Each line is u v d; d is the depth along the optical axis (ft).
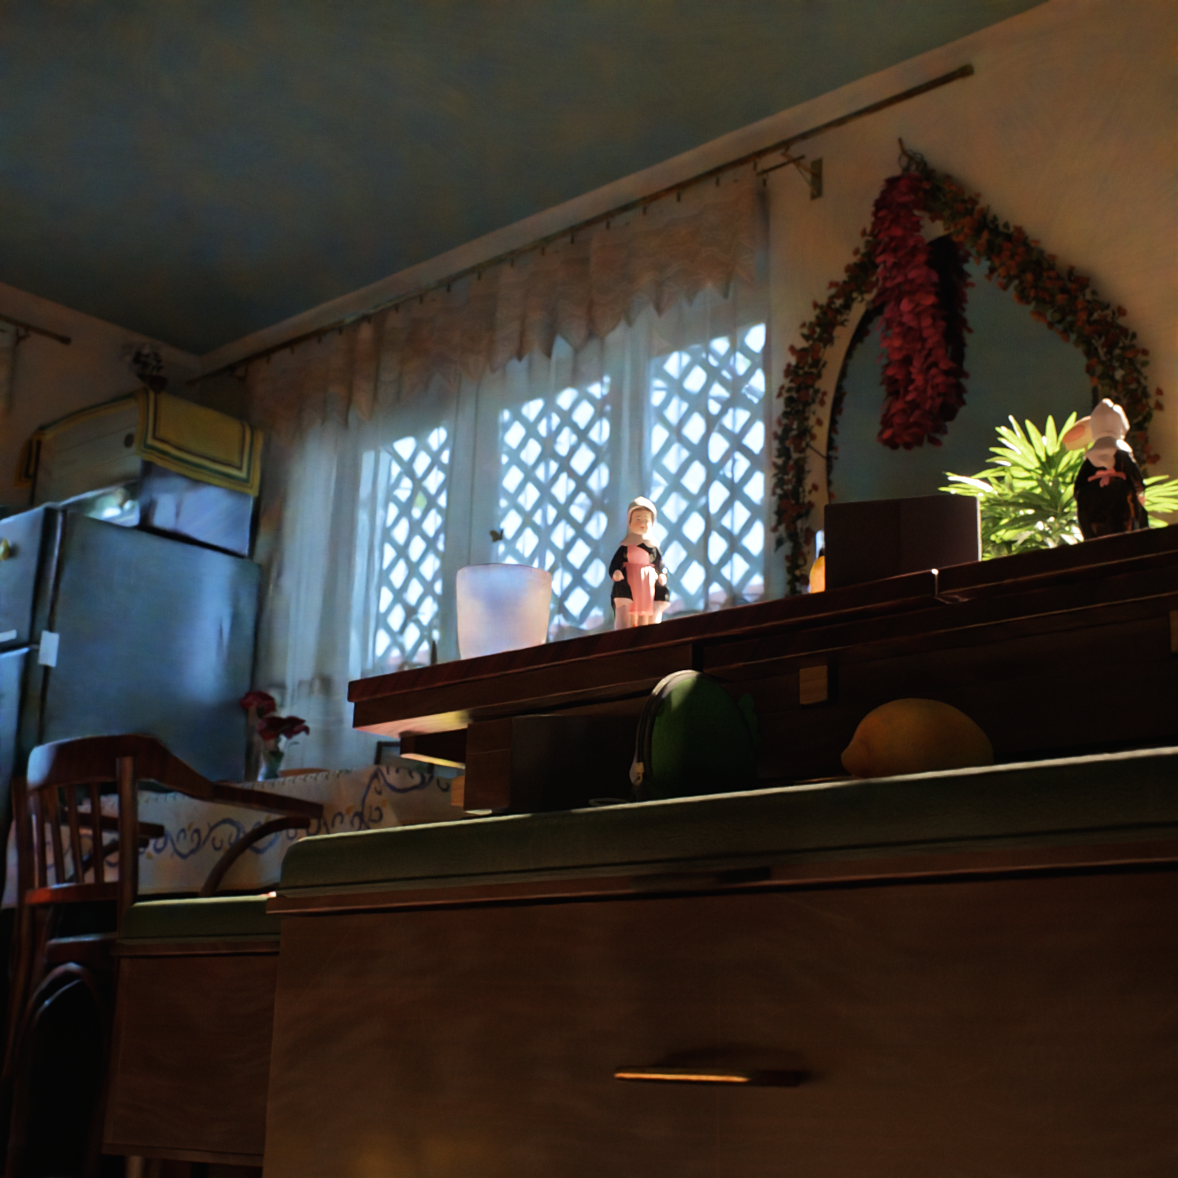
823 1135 2.872
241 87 12.938
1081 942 2.637
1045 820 2.677
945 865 2.794
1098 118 11.274
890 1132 2.789
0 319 15.968
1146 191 10.919
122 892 9.483
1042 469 4.972
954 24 11.879
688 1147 3.052
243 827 10.840
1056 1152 2.593
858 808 2.915
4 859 13.359
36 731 13.768
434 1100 3.502
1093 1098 2.572
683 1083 2.950
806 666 4.128
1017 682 3.777
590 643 4.506
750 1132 2.971
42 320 16.755
